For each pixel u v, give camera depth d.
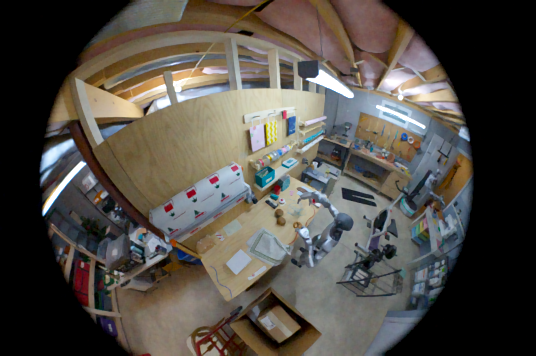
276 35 0.397
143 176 0.421
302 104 1.062
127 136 0.294
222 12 0.173
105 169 0.247
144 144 0.372
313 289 1.013
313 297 0.922
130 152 0.331
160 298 0.824
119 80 0.263
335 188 2.407
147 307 0.601
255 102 0.696
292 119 0.994
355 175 2.370
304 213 1.092
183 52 0.400
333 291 0.905
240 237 0.968
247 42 0.430
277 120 0.925
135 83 0.446
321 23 0.207
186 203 0.534
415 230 0.815
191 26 0.220
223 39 0.351
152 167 0.444
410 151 1.169
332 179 1.680
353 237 1.448
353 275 0.800
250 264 0.770
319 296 0.910
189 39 0.258
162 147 0.447
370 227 1.322
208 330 0.467
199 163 0.639
